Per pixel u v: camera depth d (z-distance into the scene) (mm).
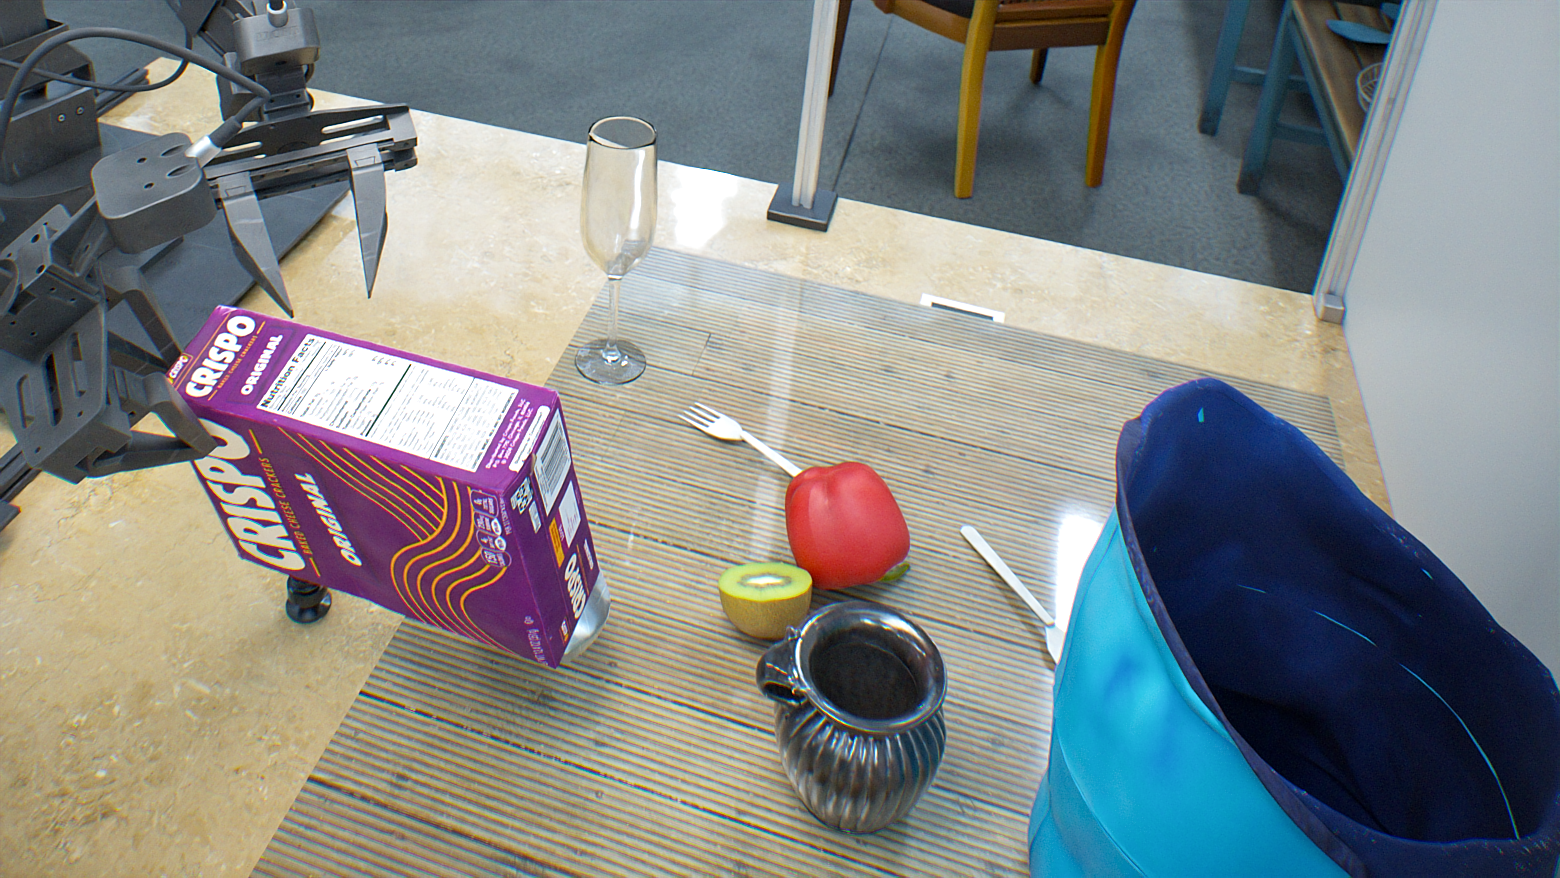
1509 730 616
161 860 700
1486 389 849
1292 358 1139
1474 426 858
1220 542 714
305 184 848
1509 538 779
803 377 1080
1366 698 697
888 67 3290
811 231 1285
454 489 635
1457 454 877
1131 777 579
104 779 739
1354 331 1146
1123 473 600
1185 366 1117
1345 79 2277
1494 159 903
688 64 3250
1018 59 3371
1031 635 856
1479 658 636
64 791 732
